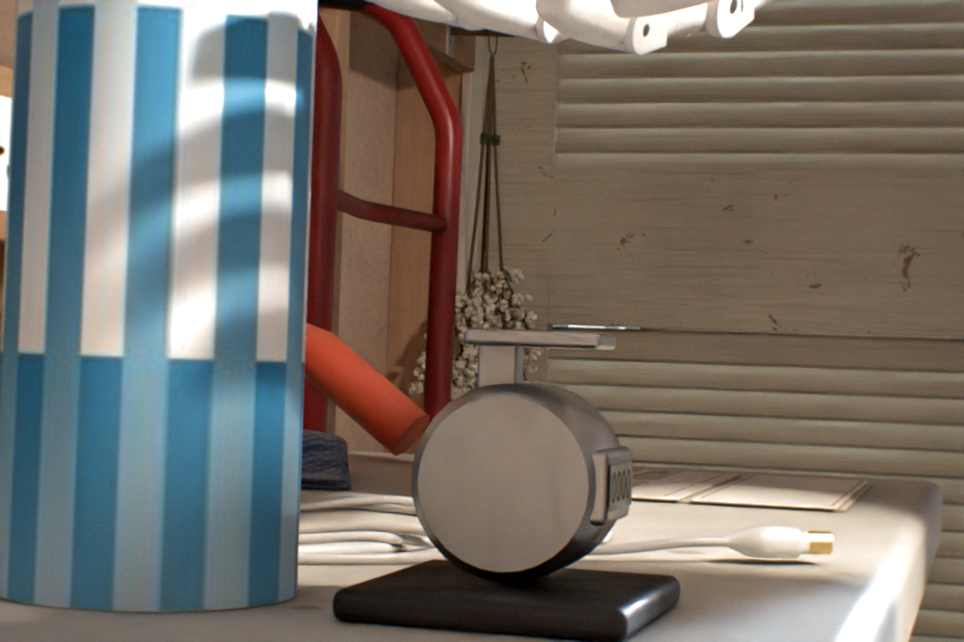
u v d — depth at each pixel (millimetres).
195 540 427
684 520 728
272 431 443
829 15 2230
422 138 2298
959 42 2183
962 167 2183
